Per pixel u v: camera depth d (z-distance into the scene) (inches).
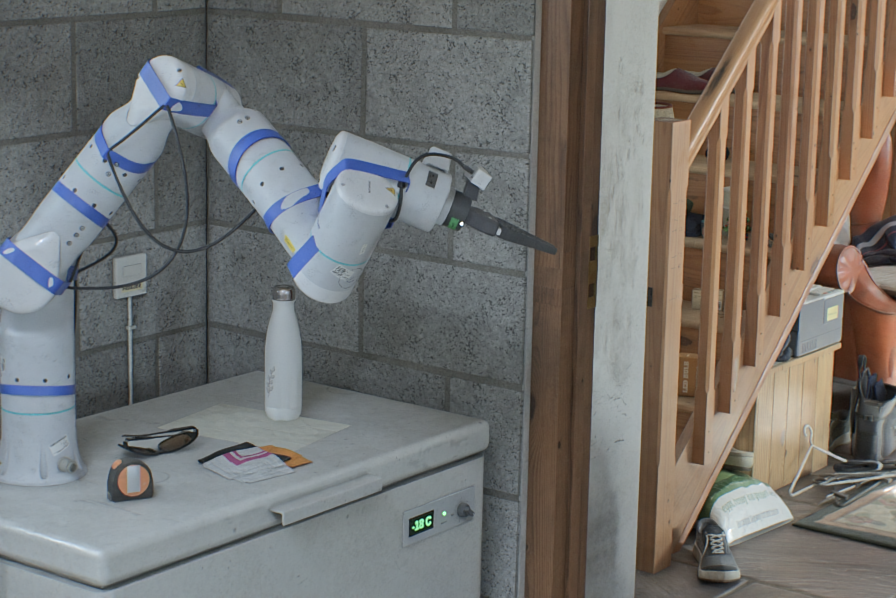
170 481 139.73
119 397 170.23
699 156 265.76
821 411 260.71
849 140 248.30
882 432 264.17
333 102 165.38
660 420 219.92
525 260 156.44
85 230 133.47
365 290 166.32
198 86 131.20
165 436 146.05
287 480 140.52
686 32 274.71
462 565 156.69
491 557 162.66
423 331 163.35
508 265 157.36
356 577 146.32
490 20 154.97
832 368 261.52
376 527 147.38
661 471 221.42
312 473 142.22
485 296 159.17
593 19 153.57
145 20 166.69
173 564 131.73
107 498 135.59
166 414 156.23
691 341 242.51
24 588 130.32
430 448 151.03
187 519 131.95
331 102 165.51
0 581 131.64
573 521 161.13
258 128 130.67
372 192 124.08
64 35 160.01
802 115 239.82
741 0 279.39
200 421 154.48
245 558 136.38
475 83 156.67
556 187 155.01
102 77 163.77
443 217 128.23
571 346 158.27
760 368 240.65
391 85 161.56
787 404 252.95
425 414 157.81
